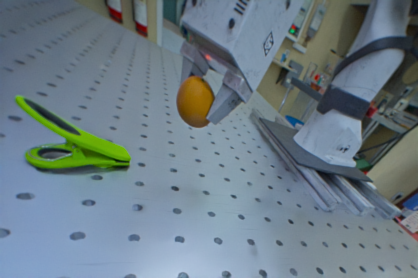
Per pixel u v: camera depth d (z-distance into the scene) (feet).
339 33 10.543
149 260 0.643
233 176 1.229
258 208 1.081
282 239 0.968
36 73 1.201
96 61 1.712
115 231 0.672
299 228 1.090
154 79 2.008
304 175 1.540
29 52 1.342
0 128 0.812
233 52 0.602
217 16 0.607
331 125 1.643
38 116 0.641
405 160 5.147
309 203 1.348
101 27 2.521
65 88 1.214
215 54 0.692
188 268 0.674
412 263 1.265
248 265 0.778
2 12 1.600
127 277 0.600
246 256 0.807
